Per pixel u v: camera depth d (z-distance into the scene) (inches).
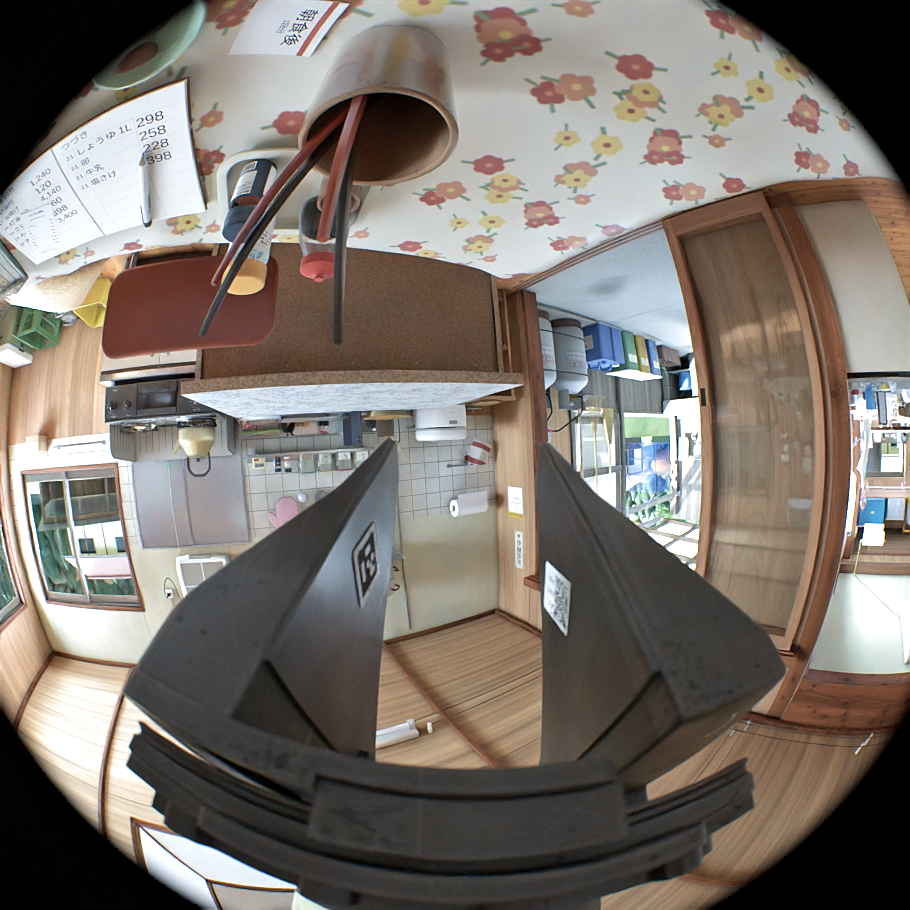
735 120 4.41
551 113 7.37
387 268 33.57
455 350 36.44
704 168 7.96
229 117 5.20
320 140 4.56
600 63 4.43
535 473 87.89
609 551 2.06
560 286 83.29
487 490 101.57
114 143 2.65
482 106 7.32
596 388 133.49
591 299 91.12
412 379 30.69
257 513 70.85
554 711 2.51
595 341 112.22
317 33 2.97
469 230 16.02
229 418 58.50
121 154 3.43
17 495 30.42
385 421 77.33
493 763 41.02
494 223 15.35
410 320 34.62
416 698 61.91
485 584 101.45
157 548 57.28
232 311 18.76
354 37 3.45
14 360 24.39
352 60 3.37
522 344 88.91
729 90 3.07
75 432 44.98
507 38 4.03
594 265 69.73
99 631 43.86
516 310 89.56
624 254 62.63
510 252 18.32
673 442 170.71
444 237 16.64
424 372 31.08
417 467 90.84
